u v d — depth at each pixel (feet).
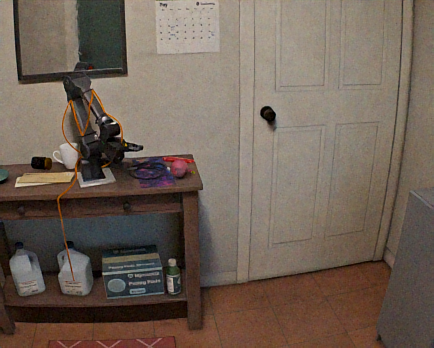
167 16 5.994
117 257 6.407
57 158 6.393
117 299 6.173
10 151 6.236
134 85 6.243
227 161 6.837
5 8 5.574
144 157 6.520
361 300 6.846
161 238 7.088
